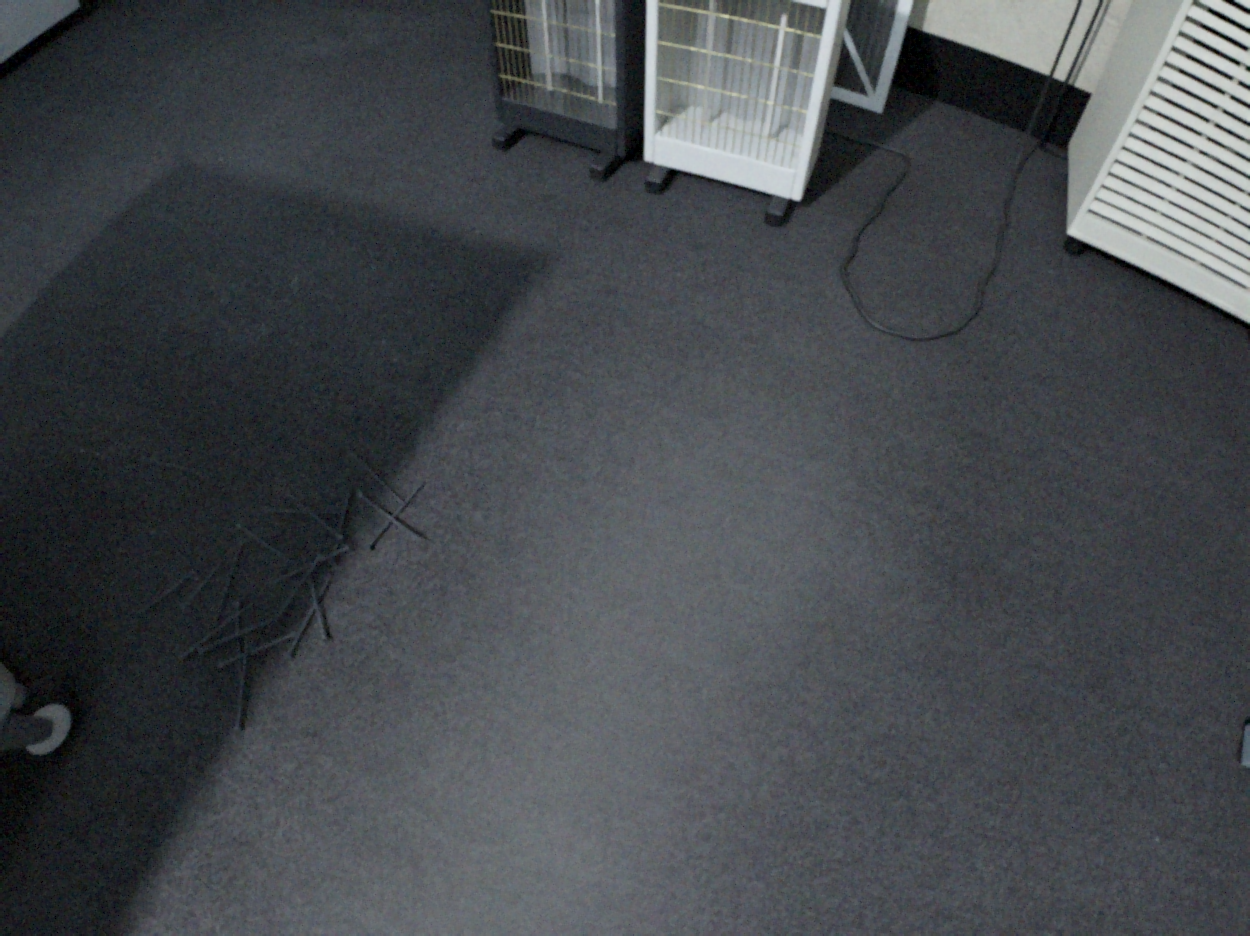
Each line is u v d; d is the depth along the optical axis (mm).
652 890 556
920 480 769
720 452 790
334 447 799
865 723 630
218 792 591
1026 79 1084
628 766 615
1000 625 676
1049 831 563
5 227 1091
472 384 844
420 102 1198
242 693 635
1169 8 646
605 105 1035
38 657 652
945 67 1150
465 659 669
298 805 589
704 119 990
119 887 531
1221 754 581
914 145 1121
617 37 866
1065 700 630
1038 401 828
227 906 534
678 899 552
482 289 928
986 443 794
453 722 636
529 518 749
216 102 1260
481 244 977
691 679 658
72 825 558
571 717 639
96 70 1443
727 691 651
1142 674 637
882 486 765
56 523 744
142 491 768
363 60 1308
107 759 599
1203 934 485
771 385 839
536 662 668
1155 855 537
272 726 628
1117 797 572
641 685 655
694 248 966
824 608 692
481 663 667
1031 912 524
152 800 581
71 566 713
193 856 556
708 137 986
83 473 783
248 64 1346
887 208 1022
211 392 846
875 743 619
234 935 520
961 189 1057
